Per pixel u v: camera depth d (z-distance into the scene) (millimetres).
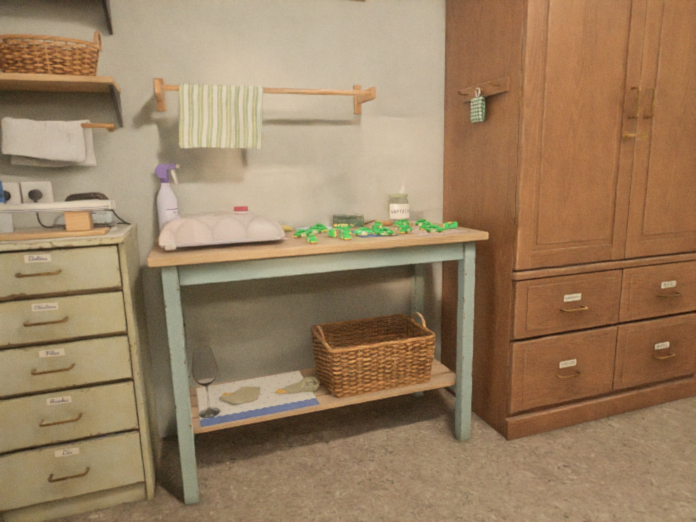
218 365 1898
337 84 1858
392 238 1546
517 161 1611
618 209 1764
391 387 1740
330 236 1630
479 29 1741
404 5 1890
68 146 1529
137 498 1510
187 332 1836
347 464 1670
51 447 1379
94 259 1324
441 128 2034
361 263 1544
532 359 1751
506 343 1747
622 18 1624
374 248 1507
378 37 1878
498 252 1746
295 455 1731
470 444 1771
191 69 1682
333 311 2019
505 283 1722
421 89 1974
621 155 1724
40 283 1291
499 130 1681
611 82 1656
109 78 1424
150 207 1716
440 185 2080
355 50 1858
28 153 1489
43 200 1579
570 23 1561
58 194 1616
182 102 1532
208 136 1575
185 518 1428
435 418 1961
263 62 1755
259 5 1717
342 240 1530
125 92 1628
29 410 1336
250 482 1586
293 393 1725
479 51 1752
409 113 1976
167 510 1464
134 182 1685
